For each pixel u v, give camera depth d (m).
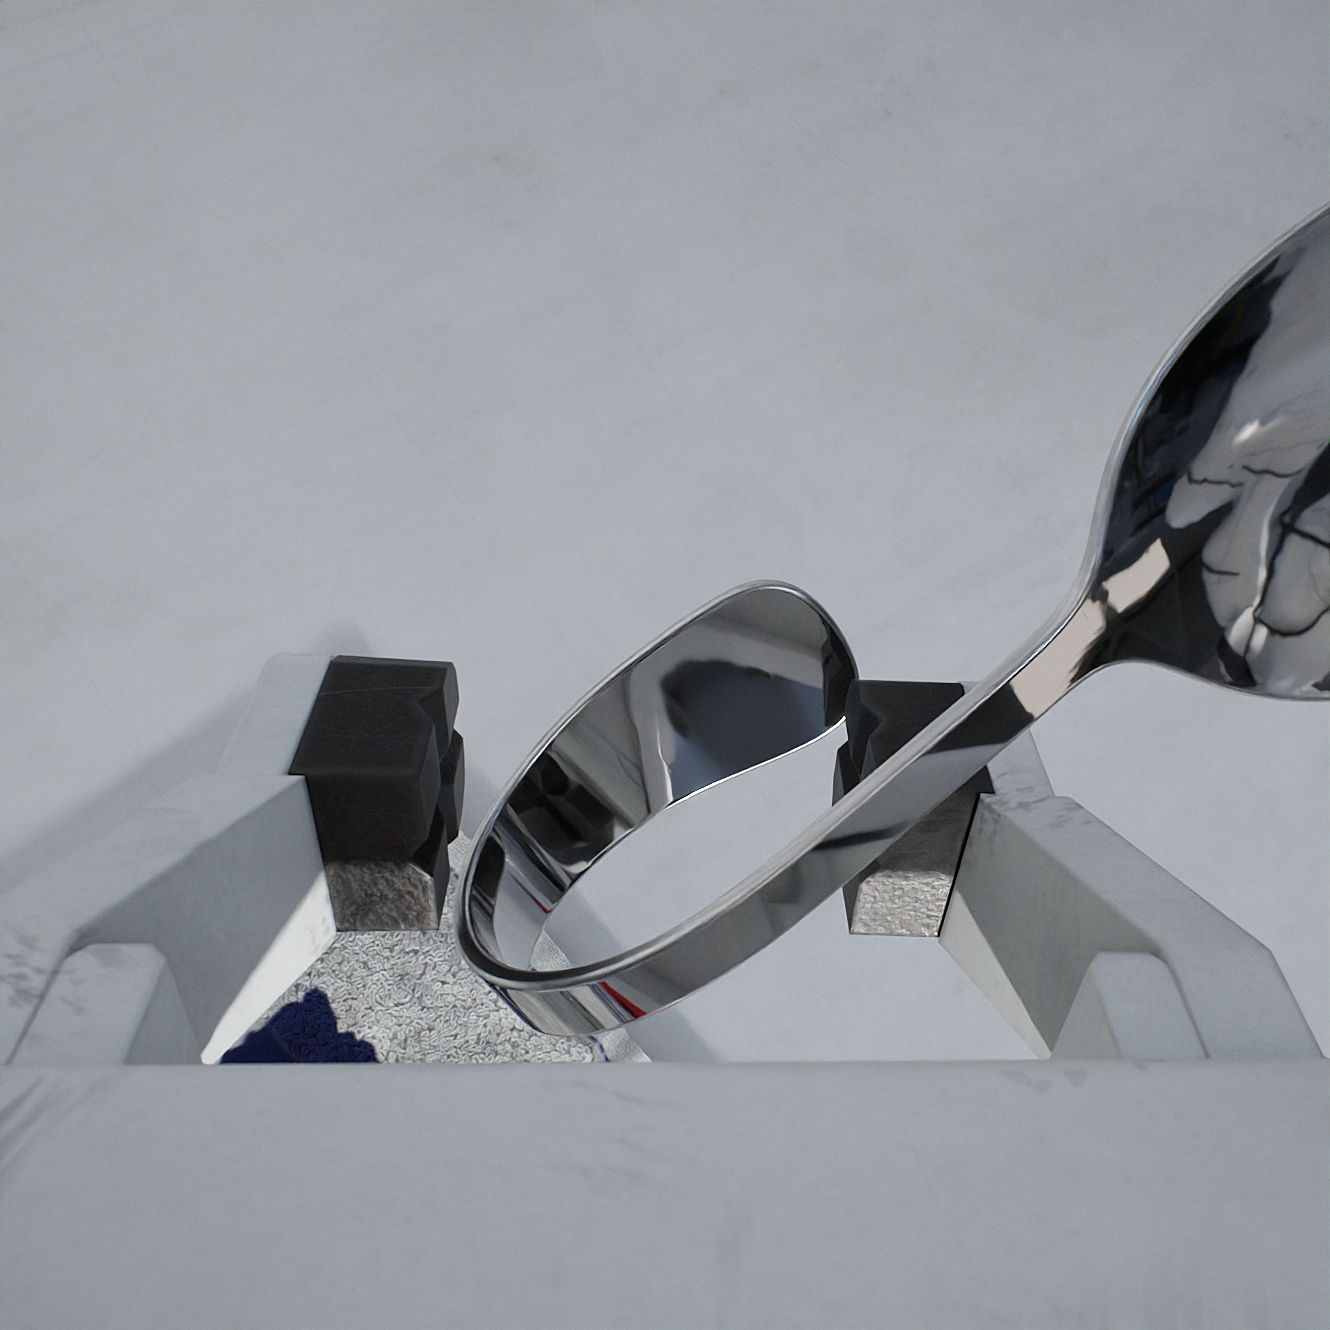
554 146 0.353
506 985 0.089
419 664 0.098
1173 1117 0.061
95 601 0.283
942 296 0.350
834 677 0.117
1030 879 0.090
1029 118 0.382
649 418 0.322
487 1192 0.053
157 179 0.330
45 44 0.343
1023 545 0.322
